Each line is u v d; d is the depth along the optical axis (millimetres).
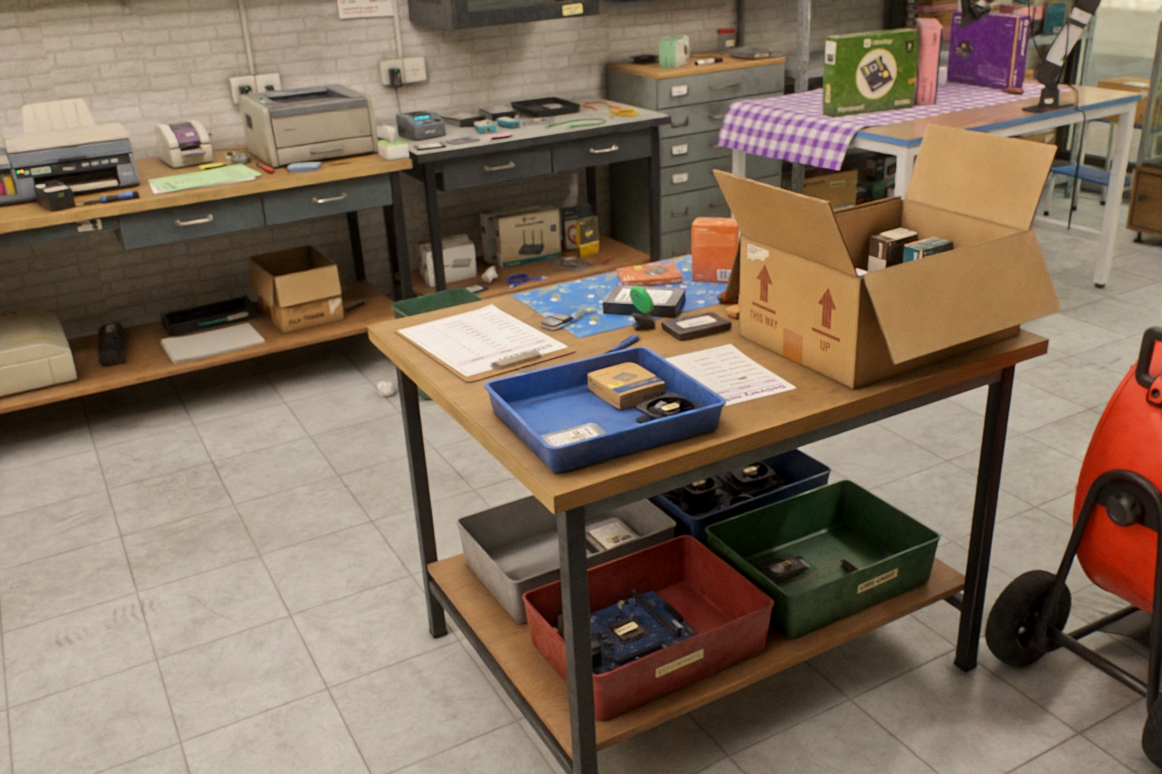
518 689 1976
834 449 3095
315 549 2735
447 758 2036
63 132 3254
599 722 1822
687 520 2222
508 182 4365
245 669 2308
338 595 2544
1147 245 4674
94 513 2957
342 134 3450
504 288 3938
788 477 2503
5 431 3475
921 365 1795
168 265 3823
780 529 2268
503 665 1978
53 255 3628
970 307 1725
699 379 1795
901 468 2975
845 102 3735
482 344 1978
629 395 1686
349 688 2235
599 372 1761
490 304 2188
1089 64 5164
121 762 2067
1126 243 4714
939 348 1680
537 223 4151
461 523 2252
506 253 4142
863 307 1675
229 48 3676
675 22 4490
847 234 2016
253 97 3524
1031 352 1874
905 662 2227
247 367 3878
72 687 2280
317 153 3403
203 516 2914
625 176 4460
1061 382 3436
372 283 4226
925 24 3876
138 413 3555
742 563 2064
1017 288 1776
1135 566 1934
